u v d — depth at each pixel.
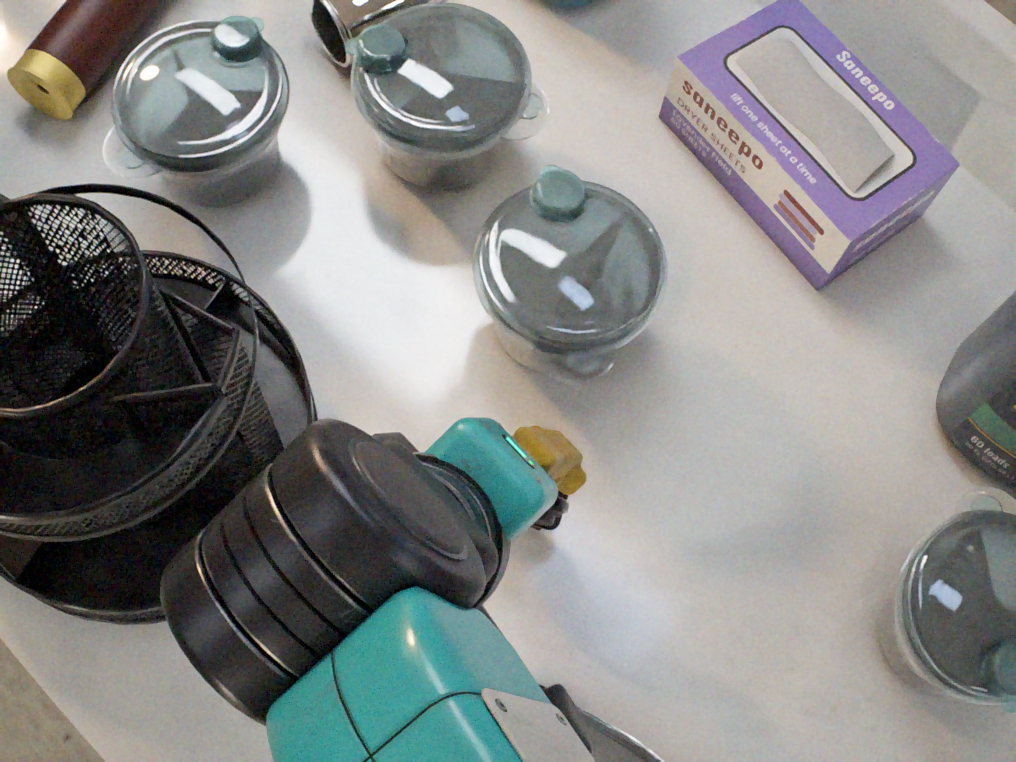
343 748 0.288
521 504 0.442
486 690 0.287
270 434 0.621
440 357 0.719
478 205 0.760
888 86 0.808
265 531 0.318
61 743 1.371
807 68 0.729
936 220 0.783
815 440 0.716
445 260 0.744
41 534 0.509
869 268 0.765
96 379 0.478
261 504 0.324
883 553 0.692
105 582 0.640
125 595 0.639
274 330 0.713
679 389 0.722
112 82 0.778
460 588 0.325
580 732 0.434
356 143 0.771
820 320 0.747
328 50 0.789
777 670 0.661
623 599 0.671
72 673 0.630
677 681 0.655
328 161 0.765
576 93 0.799
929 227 0.781
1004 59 0.749
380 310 0.728
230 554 0.323
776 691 0.657
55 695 0.625
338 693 0.297
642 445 0.707
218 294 0.685
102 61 0.749
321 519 0.313
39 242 0.546
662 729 0.644
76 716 0.621
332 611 0.313
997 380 0.637
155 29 0.797
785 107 0.719
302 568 0.312
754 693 0.655
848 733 0.650
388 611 0.307
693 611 0.671
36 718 1.379
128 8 0.754
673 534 0.688
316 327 0.720
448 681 0.285
